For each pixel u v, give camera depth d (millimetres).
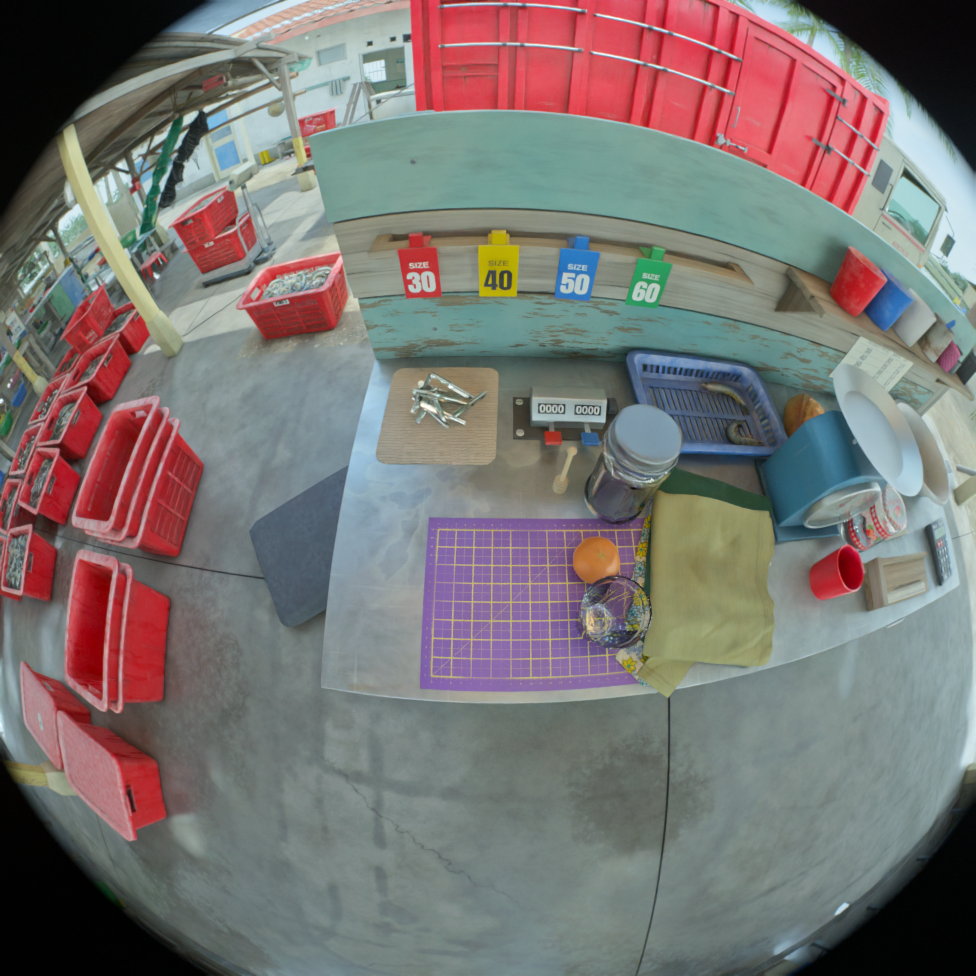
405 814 933
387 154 338
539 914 722
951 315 334
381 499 561
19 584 811
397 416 626
